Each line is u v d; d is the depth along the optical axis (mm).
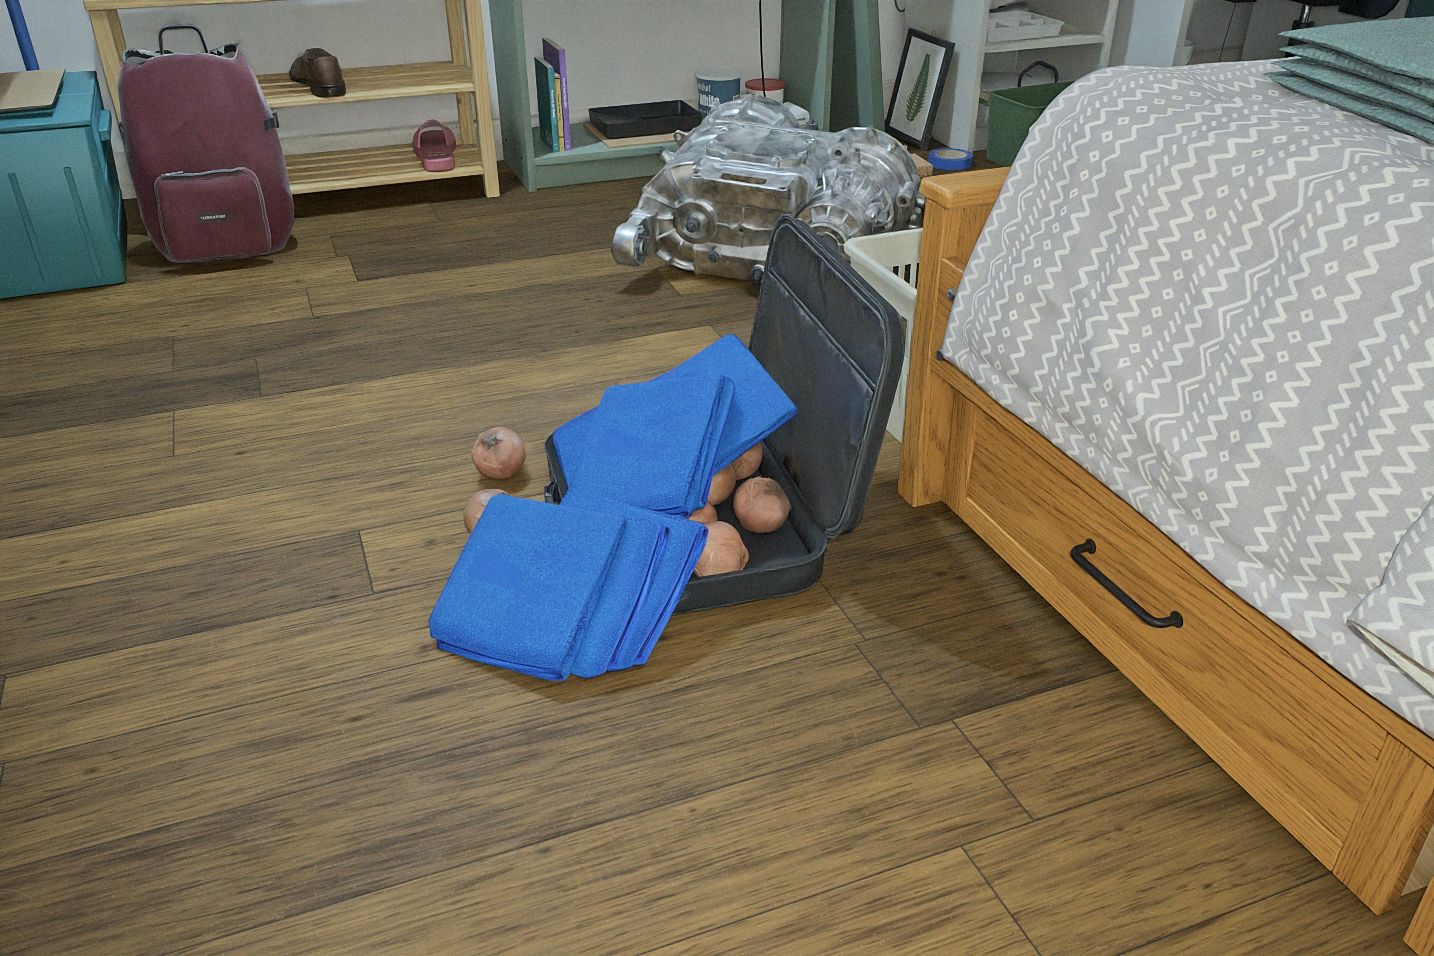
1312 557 920
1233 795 1164
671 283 2316
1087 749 1217
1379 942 1020
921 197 2344
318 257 2433
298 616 1406
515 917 1039
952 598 1438
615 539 1340
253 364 1997
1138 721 1253
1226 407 996
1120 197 1119
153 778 1181
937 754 1211
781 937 1021
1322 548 909
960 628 1388
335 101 2545
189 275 2346
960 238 1423
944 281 1427
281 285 2302
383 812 1143
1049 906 1050
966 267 1321
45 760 1203
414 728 1242
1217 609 1125
